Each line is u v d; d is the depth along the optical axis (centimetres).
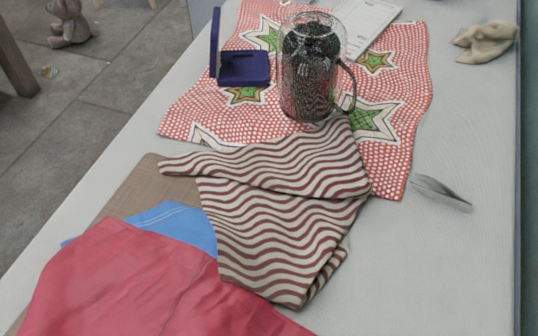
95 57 203.6
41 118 177.6
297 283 43.3
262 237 47.5
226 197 52.0
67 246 47.7
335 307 44.1
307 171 53.0
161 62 200.5
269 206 51.2
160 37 213.2
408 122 60.6
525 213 55.2
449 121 60.9
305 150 56.9
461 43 71.0
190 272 42.6
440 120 61.0
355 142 56.2
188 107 63.2
